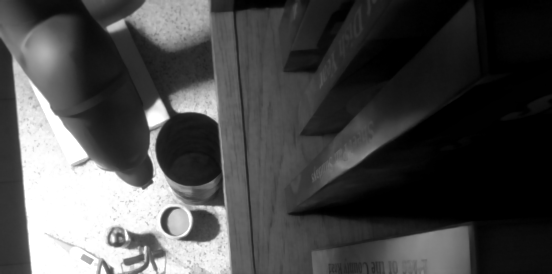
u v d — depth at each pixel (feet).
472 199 1.218
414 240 0.613
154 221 2.725
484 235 0.492
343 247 0.920
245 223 1.192
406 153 0.606
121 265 2.668
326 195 0.928
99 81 1.352
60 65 1.282
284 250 1.200
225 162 1.188
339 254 0.951
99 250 2.714
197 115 2.097
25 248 5.647
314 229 1.202
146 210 2.722
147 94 2.655
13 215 5.638
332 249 0.999
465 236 0.495
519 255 0.494
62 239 2.705
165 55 2.718
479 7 0.350
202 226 2.736
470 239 0.488
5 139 5.625
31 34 1.292
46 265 2.703
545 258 0.495
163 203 2.726
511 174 0.948
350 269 0.888
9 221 5.637
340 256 0.945
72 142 2.641
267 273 1.199
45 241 2.701
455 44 0.383
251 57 1.191
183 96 2.724
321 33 1.011
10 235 5.639
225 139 1.188
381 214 1.209
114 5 1.800
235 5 1.188
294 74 1.196
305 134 1.196
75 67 1.292
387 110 0.529
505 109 0.448
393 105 0.512
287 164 1.198
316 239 1.203
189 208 2.732
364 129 0.604
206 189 2.248
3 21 1.270
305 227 1.201
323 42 1.055
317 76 0.985
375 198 1.094
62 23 1.274
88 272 2.713
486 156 0.700
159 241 2.727
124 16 1.882
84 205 2.708
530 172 0.951
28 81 2.688
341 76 0.838
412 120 0.473
